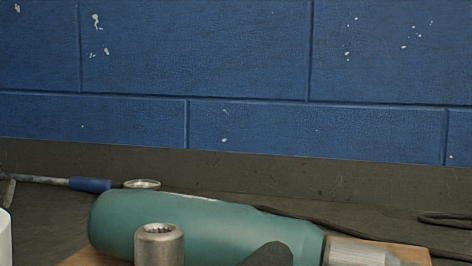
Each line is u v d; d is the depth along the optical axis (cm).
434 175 80.3
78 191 89.5
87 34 94.3
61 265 53.0
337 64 82.8
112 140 95.9
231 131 89.2
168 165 92.6
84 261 54.0
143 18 90.9
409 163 81.8
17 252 61.7
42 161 99.7
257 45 85.9
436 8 77.8
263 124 87.5
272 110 86.7
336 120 84.0
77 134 97.7
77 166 97.8
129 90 93.5
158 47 90.9
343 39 82.0
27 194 87.3
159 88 91.9
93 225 50.0
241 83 87.6
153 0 89.9
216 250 46.1
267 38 85.3
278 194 87.6
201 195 87.9
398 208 82.3
